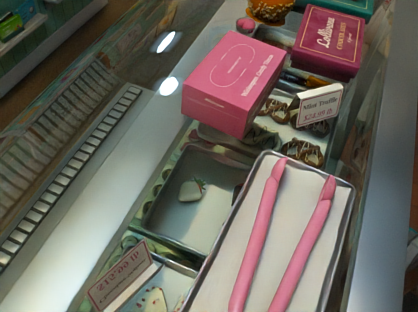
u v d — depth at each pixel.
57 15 2.449
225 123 0.458
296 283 0.341
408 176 0.452
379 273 0.372
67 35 2.611
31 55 2.344
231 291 0.346
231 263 0.363
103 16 2.823
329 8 0.629
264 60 0.485
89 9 2.741
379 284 0.365
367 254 0.384
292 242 0.382
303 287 0.354
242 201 0.404
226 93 0.440
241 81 0.456
